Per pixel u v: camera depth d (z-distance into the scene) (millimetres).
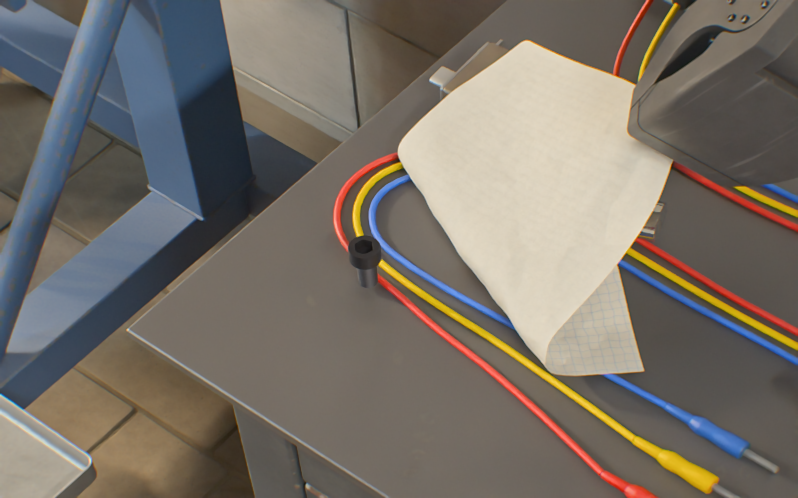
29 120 2285
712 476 976
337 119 2092
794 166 968
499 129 1085
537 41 1166
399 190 1104
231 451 2007
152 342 1051
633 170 1022
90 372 2073
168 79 1805
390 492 990
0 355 1864
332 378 1032
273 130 2200
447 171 1078
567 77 1088
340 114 2080
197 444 2016
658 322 1043
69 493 1770
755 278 1057
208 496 1979
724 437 989
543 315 1015
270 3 2011
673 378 1022
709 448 996
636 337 1038
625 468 992
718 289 1050
